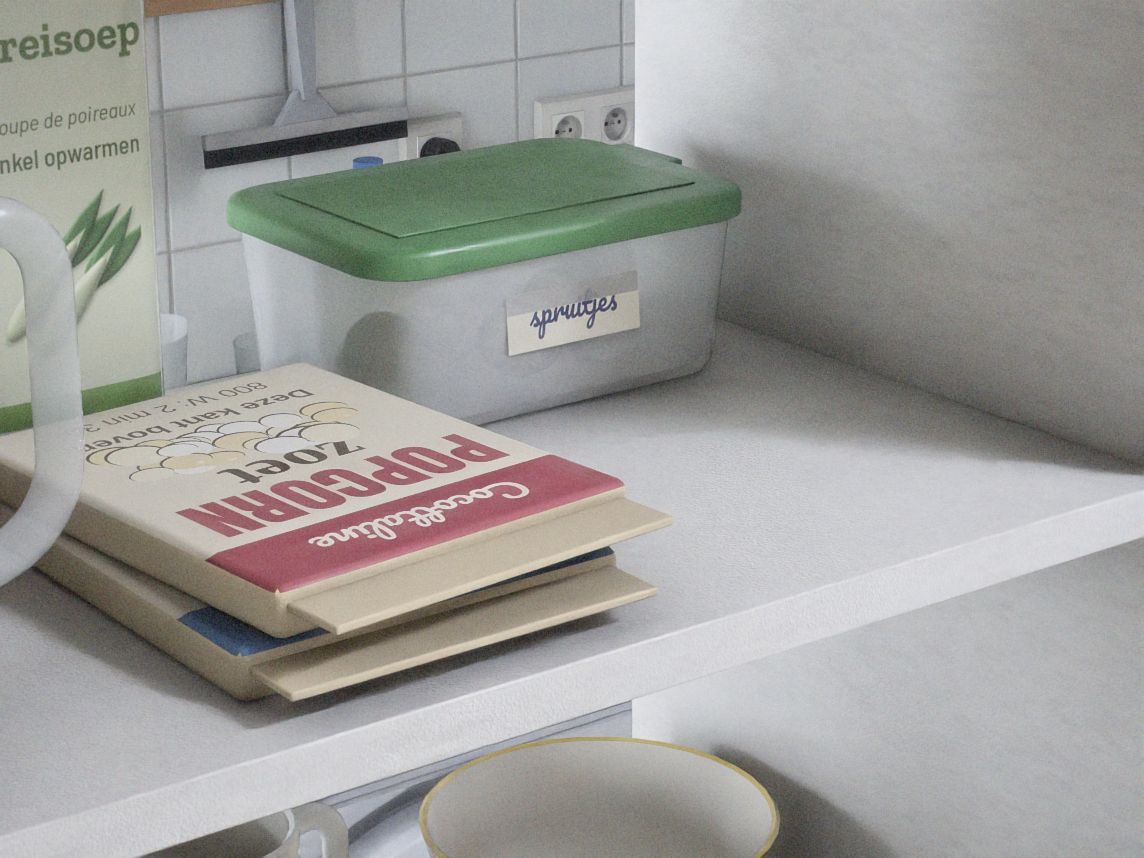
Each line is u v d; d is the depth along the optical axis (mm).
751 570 857
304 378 936
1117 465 949
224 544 786
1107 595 975
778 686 1141
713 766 1159
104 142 889
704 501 917
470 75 3022
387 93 2962
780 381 1042
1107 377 954
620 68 3147
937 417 1000
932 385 1028
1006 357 993
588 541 801
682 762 1169
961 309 1007
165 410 903
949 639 1049
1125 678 976
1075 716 1001
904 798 1089
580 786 1179
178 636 782
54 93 873
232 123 2854
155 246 916
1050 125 953
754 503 914
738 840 1141
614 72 3143
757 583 847
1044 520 899
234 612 772
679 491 926
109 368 912
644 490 927
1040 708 1015
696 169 1118
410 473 843
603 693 799
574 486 831
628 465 951
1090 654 988
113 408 917
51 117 874
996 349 996
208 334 2903
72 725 750
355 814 2439
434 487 831
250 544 786
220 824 727
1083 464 950
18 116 867
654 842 1172
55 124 876
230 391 922
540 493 826
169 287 2860
